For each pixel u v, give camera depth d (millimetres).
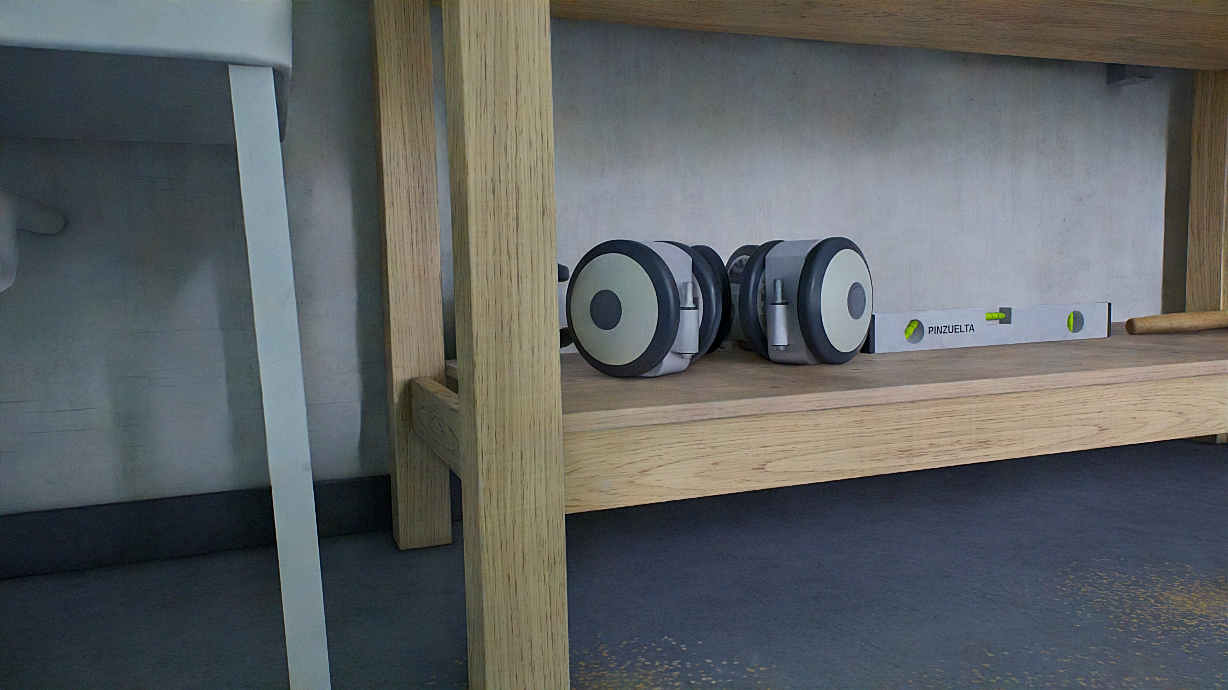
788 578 1028
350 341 1242
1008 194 1658
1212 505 1304
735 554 1119
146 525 1154
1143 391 965
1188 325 1351
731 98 1435
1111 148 1743
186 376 1170
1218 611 911
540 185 680
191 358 1171
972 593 970
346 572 1089
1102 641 843
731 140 1440
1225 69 1683
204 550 1181
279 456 690
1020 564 1061
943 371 945
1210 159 1715
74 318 1120
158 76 694
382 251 1175
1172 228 1819
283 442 691
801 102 1483
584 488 735
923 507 1321
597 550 1149
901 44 1411
